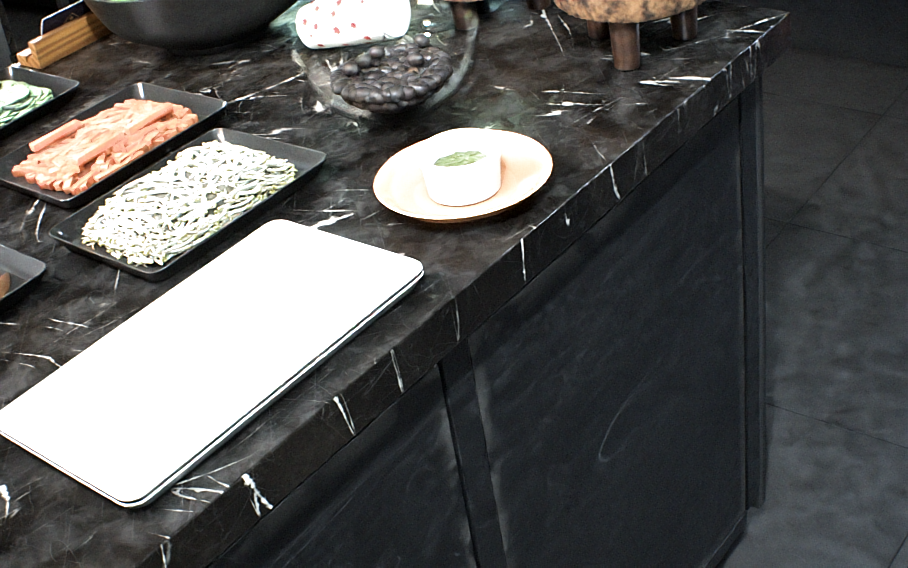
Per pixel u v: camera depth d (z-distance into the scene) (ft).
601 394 4.763
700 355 5.425
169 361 3.501
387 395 3.497
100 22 5.966
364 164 4.429
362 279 3.728
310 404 3.302
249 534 3.327
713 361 5.558
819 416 7.367
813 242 8.954
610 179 4.209
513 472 4.372
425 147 4.100
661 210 4.799
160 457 3.142
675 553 5.761
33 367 3.625
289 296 3.704
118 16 5.218
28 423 3.336
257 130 4.800
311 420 3.257
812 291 8.448
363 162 4.444
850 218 9.156
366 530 3.753
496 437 4.225
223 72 5.360
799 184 9.667
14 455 3.275
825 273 8.606
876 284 8.410
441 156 4.160
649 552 5.511
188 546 2.991
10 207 4.554
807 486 6.887
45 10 16.133
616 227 4.545
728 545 6.296
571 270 4.359
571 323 4.447
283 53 5.444
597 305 4.569
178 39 5.276
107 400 3.381
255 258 3.918
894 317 8.071
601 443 4.863
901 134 10.130
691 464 5.645
